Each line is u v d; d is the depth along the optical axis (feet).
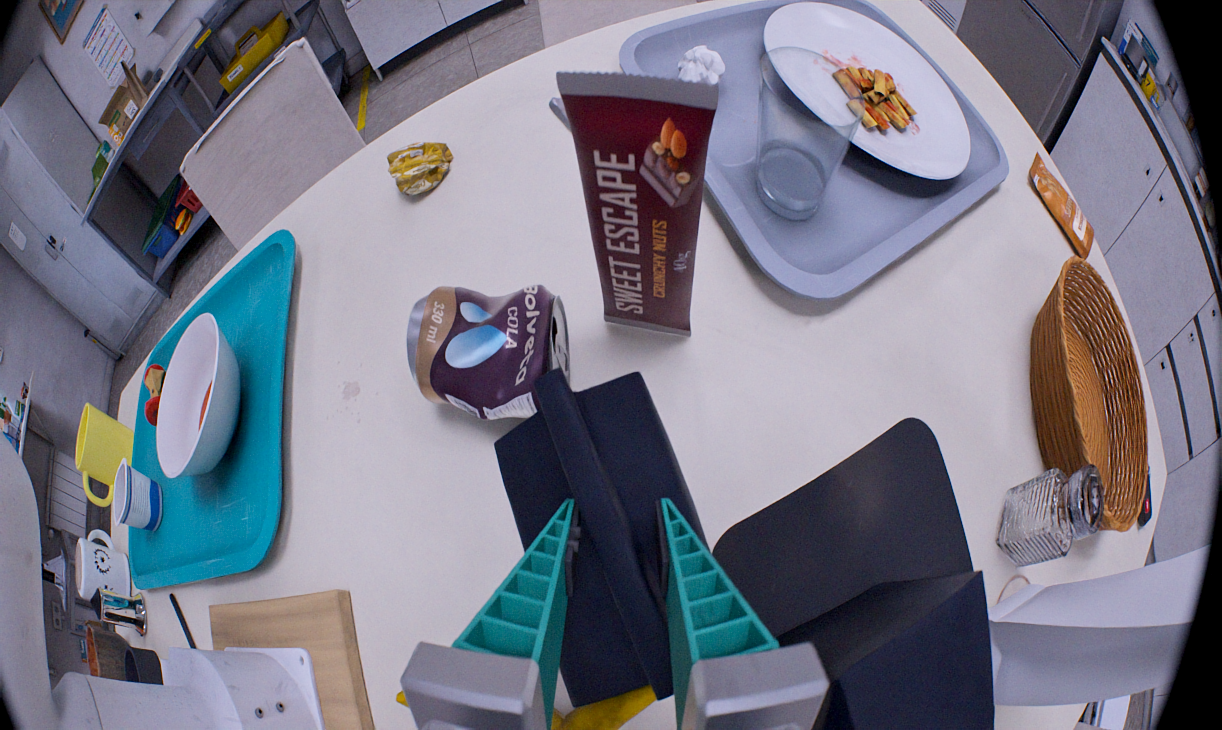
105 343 5.118
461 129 1.252
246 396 1.047
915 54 1.021
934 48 1.156
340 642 0.720
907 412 0.744
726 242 0.952
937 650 0.316
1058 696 0.218
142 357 5.383
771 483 0.762
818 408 0.791
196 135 5.158
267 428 0.988
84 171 2.922
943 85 0.952
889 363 0.788
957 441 0.692
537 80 1.277
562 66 1.285
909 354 0.784
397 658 0.750
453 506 0.848
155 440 1.106
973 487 0.648
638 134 0.469
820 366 0.818
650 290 0.729
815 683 0.183
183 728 0.332
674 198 0.532
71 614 1.981
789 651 0.209
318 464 0.935
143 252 4.973
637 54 1.163
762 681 0.194
